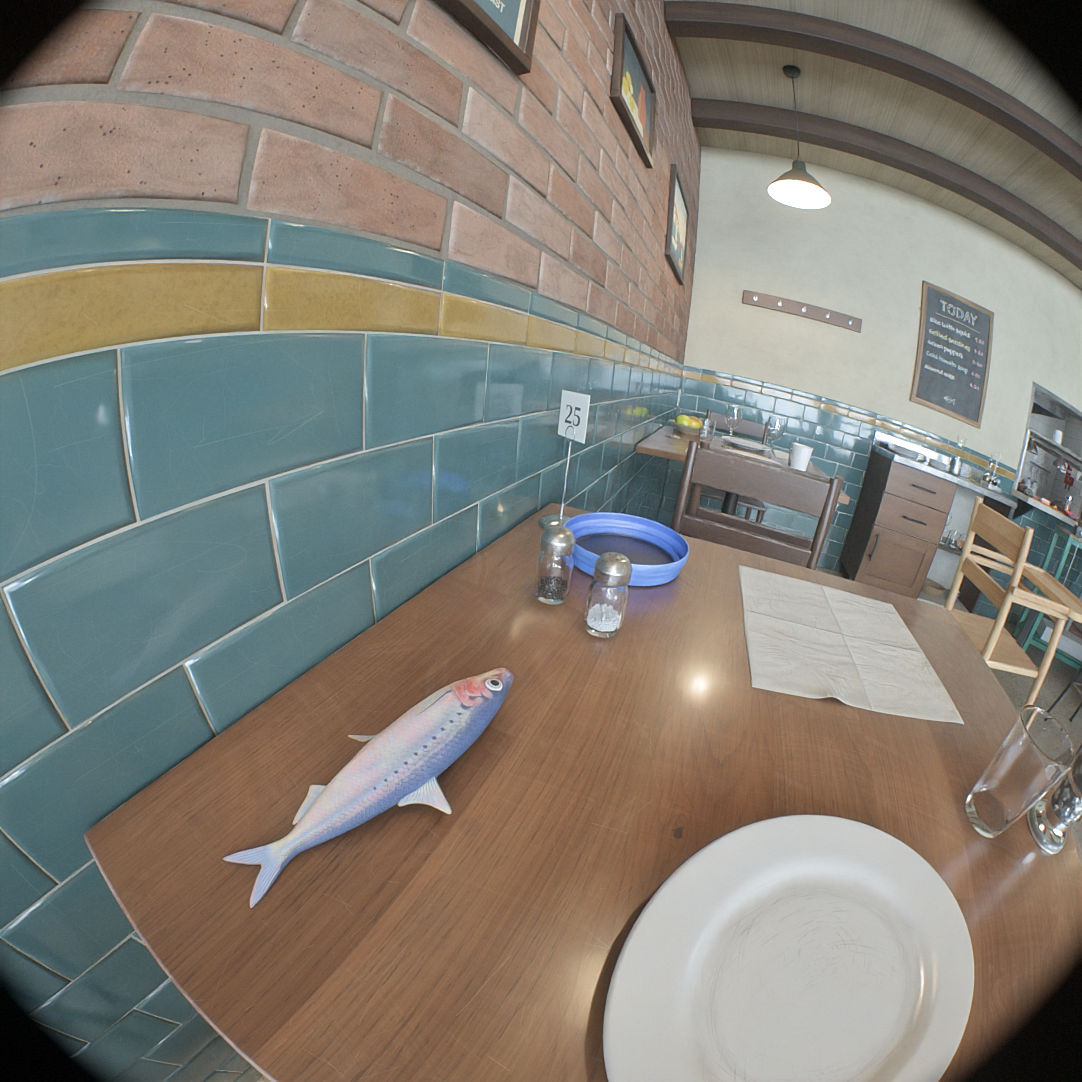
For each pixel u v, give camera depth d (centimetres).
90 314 11.4
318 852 18.4
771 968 11.8
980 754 22.5
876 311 181.3
